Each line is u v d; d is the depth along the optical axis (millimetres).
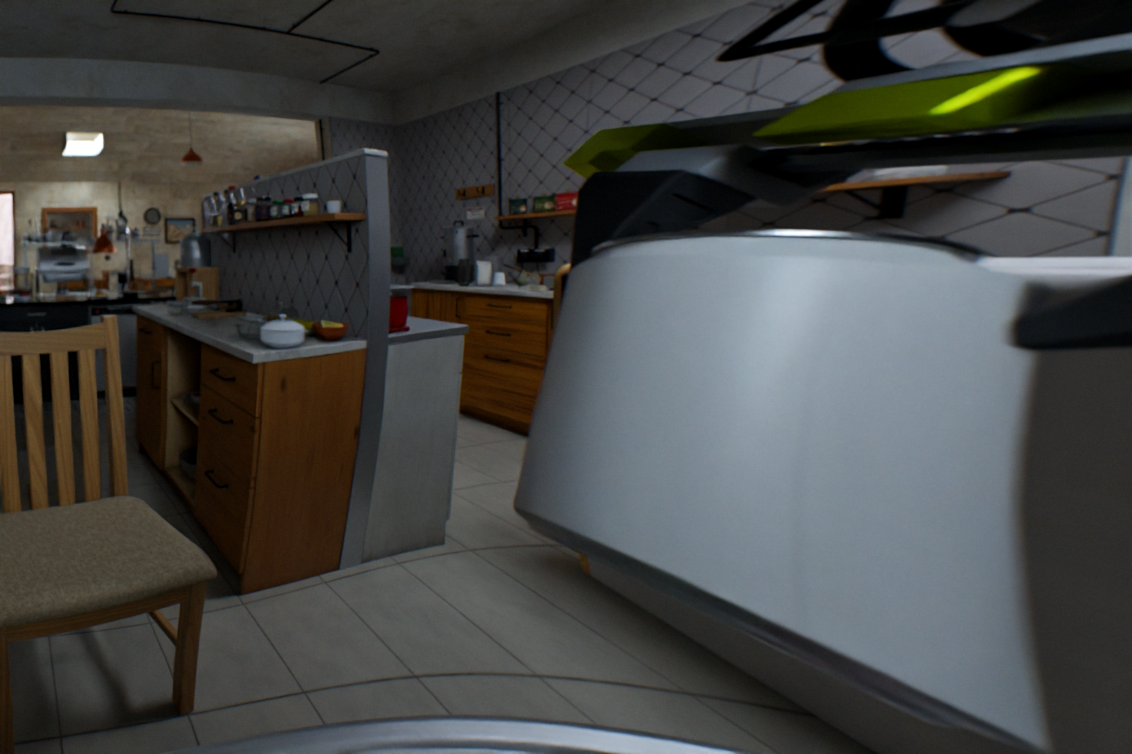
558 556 1409
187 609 922
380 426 1380
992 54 225
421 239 3483
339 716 926
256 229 2034
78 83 3331
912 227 1768
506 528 1524
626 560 159
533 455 188
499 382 2341
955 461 149
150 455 2394
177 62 3371
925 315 156
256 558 1342
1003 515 148
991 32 221
